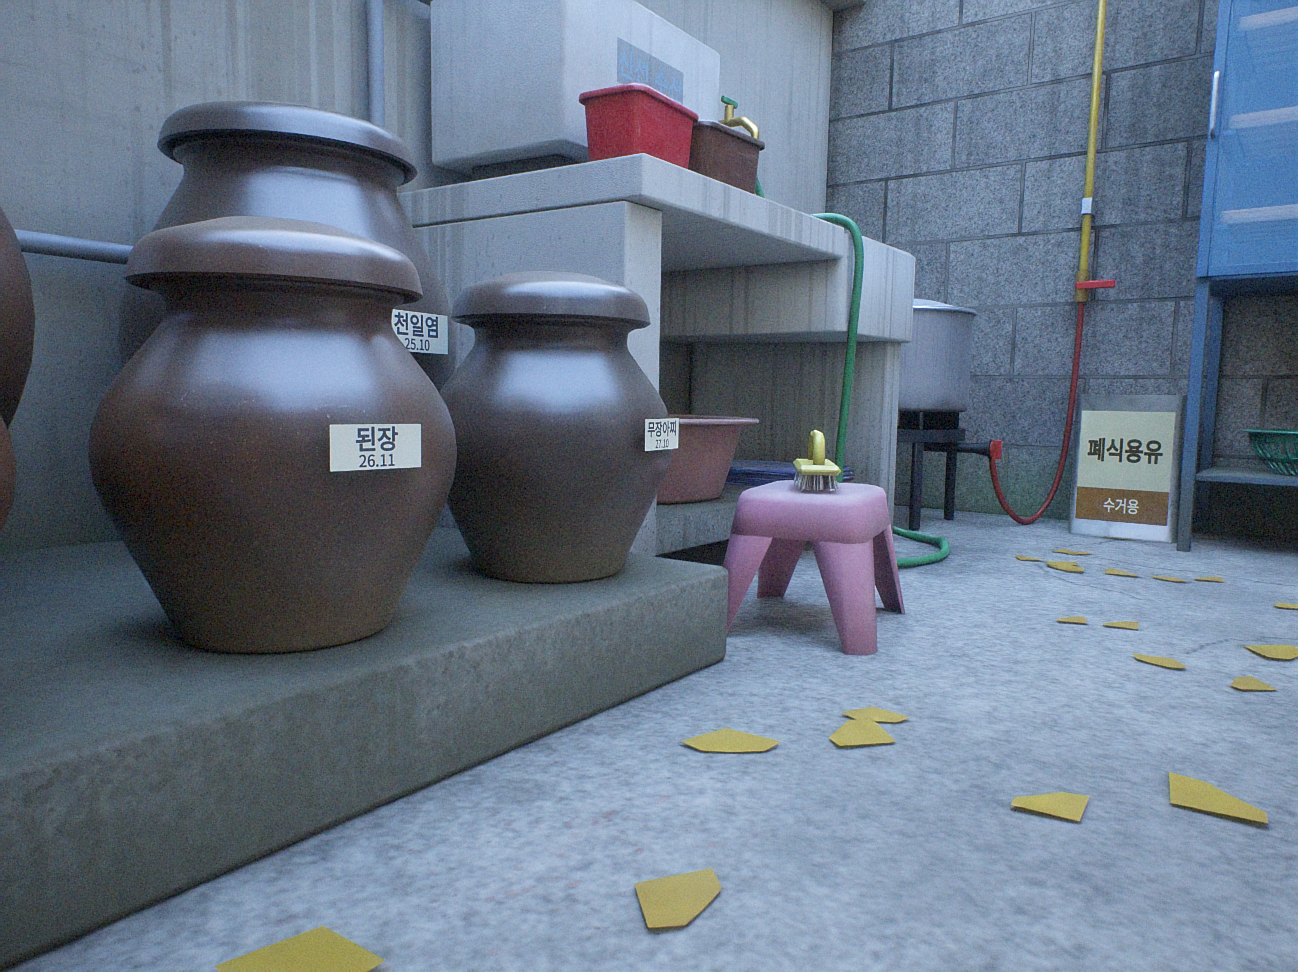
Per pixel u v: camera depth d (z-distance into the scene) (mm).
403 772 751
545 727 890
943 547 1986
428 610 895
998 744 902
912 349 2305
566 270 1360
